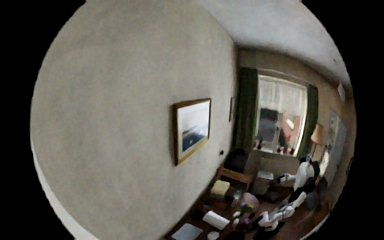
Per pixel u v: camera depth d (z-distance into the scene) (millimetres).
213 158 1391
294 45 776
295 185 692
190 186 992
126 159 428
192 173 977
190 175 951
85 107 249
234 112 1906
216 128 1288
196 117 847
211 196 1247
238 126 2085
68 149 186
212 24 850
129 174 444
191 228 808
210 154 1271
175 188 784
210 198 1237
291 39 673
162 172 641
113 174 369
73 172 191
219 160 1657
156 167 594
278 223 795
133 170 463
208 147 1181
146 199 540
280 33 707
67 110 178
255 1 311
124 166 420
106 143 342
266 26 720
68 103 177
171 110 632
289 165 1692
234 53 1613
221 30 1058
